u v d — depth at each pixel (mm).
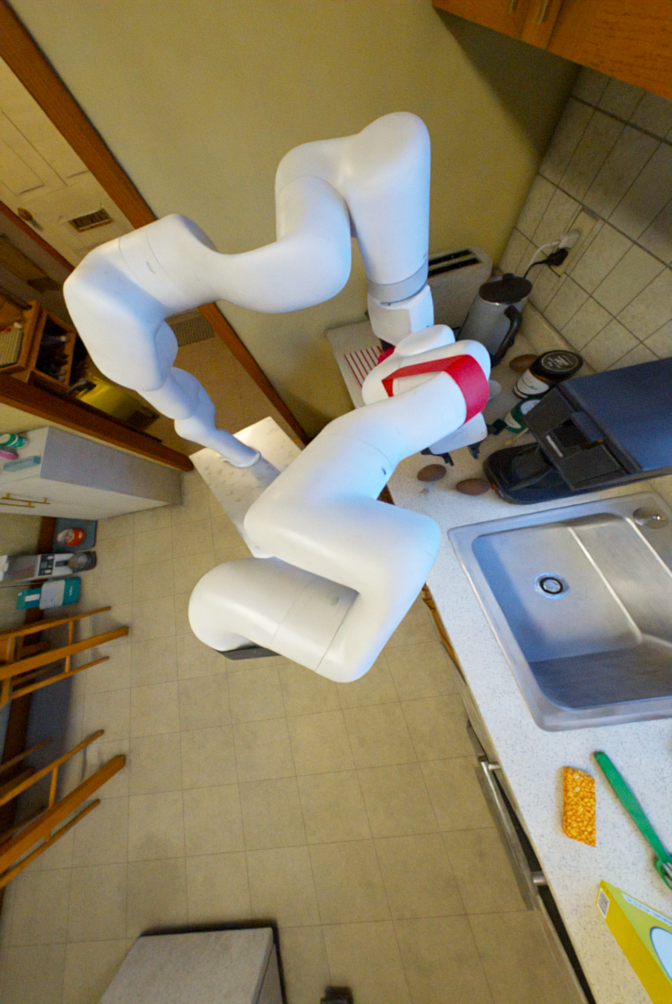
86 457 1262
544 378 617
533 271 698
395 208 218
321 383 1206
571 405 355
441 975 934
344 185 217
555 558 712
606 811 427
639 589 597
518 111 509
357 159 201
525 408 621
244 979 890
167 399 526
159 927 1082
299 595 196
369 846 1075
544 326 708
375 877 1042
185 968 941
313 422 1543
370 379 292
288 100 449
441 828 1063
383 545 140
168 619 1528
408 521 153
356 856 1071
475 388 213
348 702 1259
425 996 923
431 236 694
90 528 1831
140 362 349
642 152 434
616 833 417
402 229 236
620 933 358
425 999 921
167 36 378
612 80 438
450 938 960
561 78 479
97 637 1377
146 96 421
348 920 1012
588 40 245
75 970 1074
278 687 1324
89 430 1215
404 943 972
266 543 161
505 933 946
